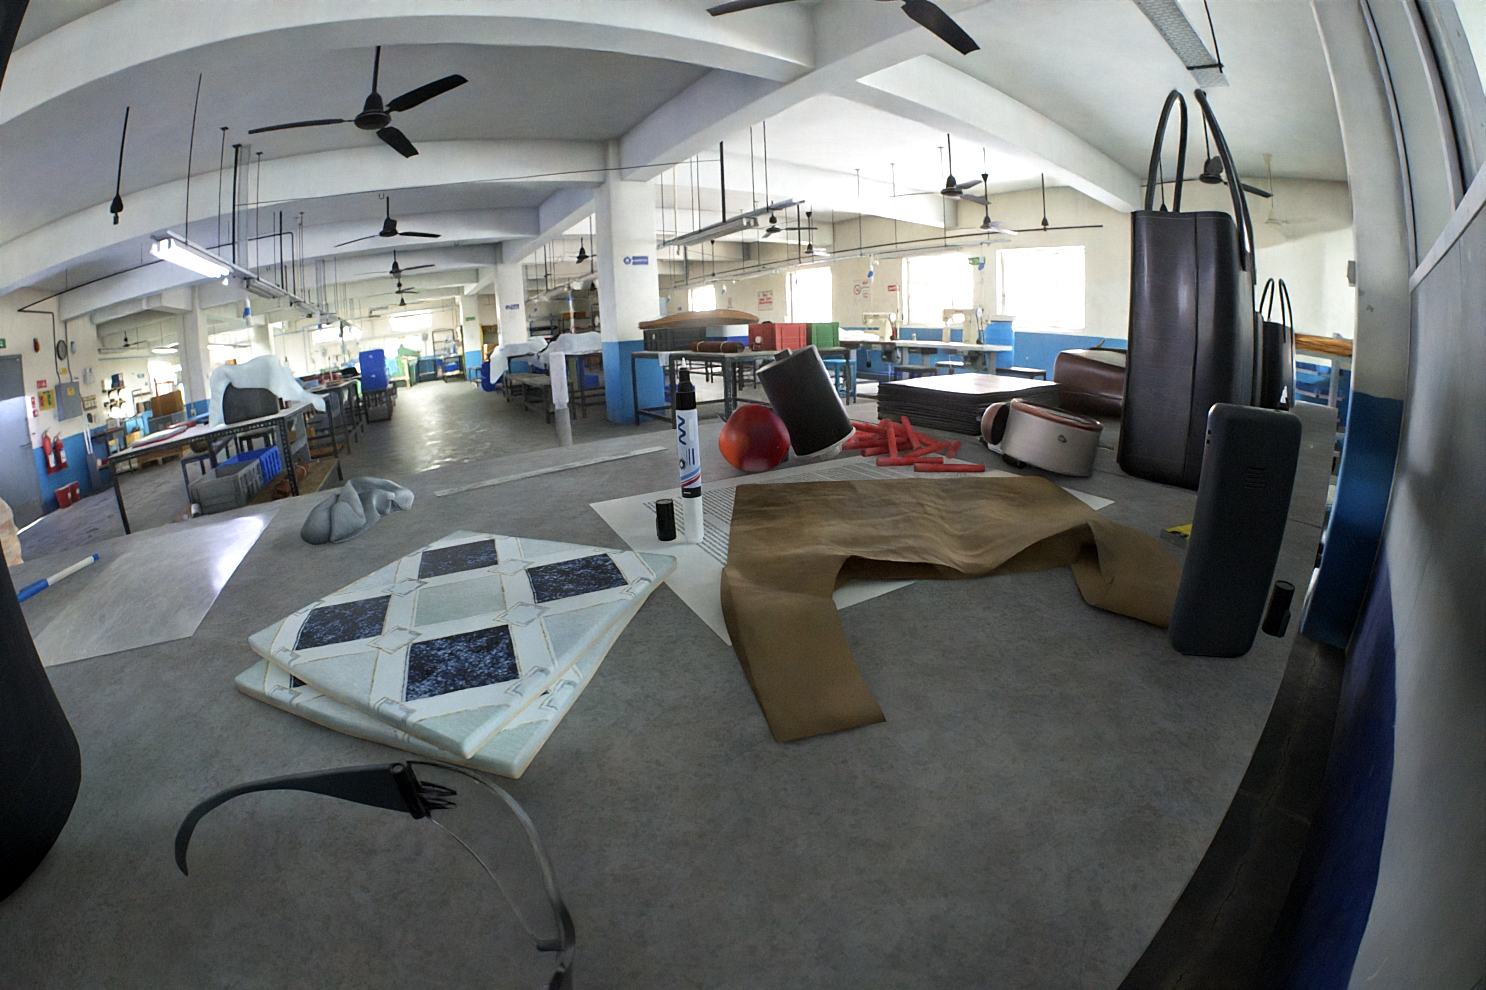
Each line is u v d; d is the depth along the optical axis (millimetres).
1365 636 952
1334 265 3753
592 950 127
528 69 3275
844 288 10820
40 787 85
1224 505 213
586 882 152
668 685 260
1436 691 323
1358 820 424
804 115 4743
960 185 4285
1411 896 164
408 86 3069
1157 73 2801
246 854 131
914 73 3286
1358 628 1111
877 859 158
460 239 7230
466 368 15851
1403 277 885
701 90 3852
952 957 119
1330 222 3633
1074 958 109
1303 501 446
